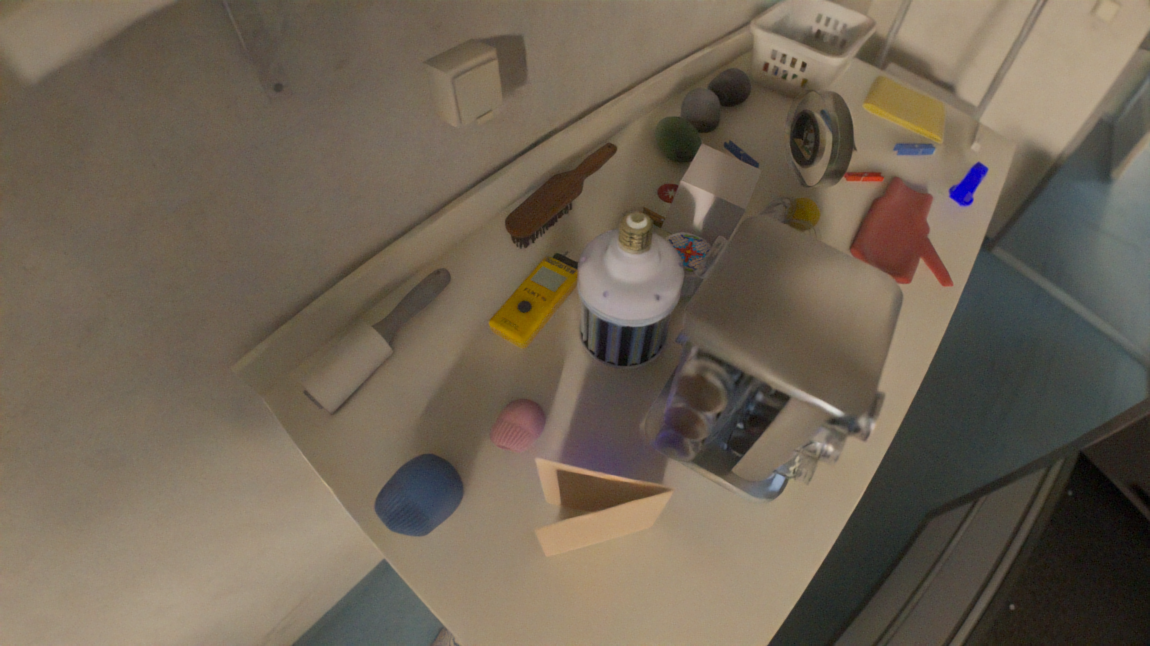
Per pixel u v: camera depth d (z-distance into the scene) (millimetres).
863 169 785
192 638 732
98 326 375
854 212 726
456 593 448
